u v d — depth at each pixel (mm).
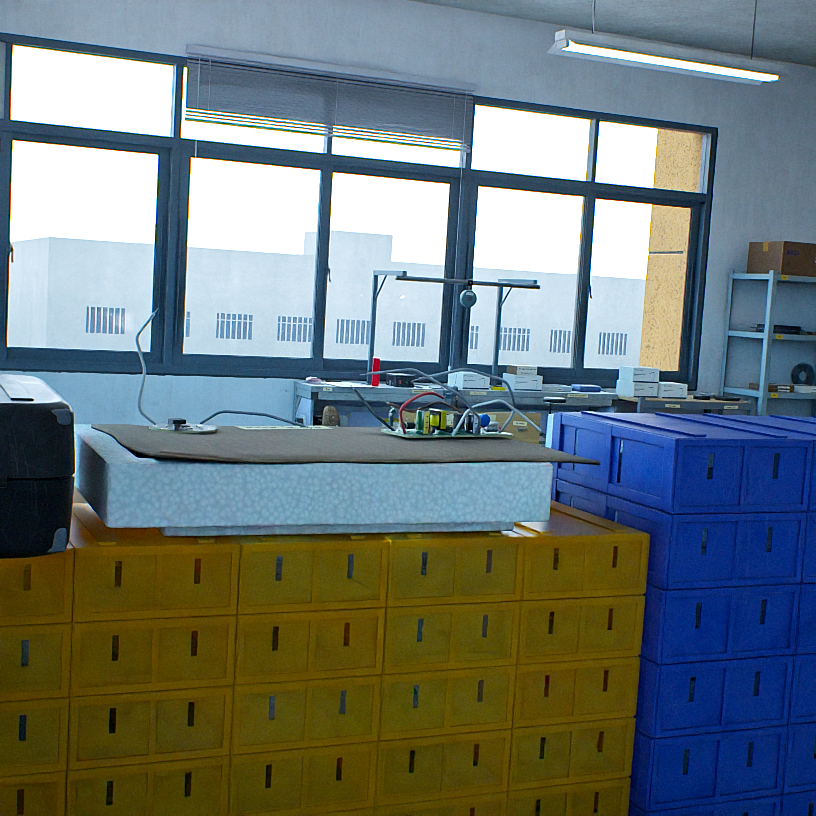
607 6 6596
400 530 790
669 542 837
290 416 6725
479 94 6953
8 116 6001
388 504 772
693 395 7388
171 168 6340
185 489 723
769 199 7818
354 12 6614
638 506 868
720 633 864
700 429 900
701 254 7666
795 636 889
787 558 880
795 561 883
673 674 852
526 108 7080
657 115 7426
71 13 6051
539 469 809
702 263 7675
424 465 778
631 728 872
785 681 891
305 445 803
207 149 6390
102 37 6121
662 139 8122
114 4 6126
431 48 6810
